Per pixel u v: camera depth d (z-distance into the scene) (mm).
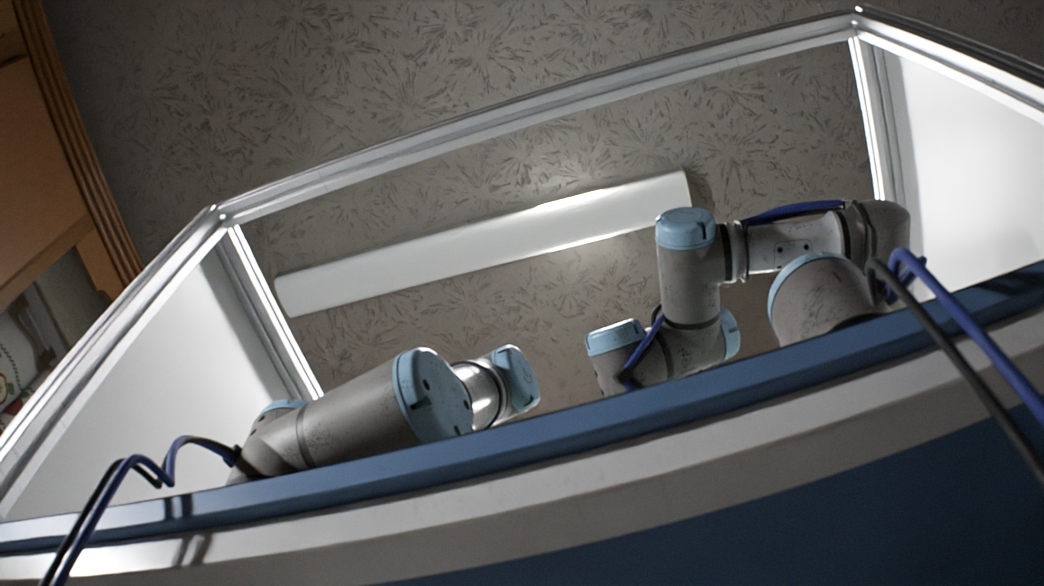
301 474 421
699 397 372
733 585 432
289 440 595
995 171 786
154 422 902
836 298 528
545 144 2077
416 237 2172
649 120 2043
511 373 804
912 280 416
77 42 1913
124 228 1866
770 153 2078
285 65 1973
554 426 391
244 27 1921
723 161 2091
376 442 570
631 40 1945
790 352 378
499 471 389
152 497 846
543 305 2296
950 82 838
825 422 337
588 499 353
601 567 422
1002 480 401
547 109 1092
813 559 424
